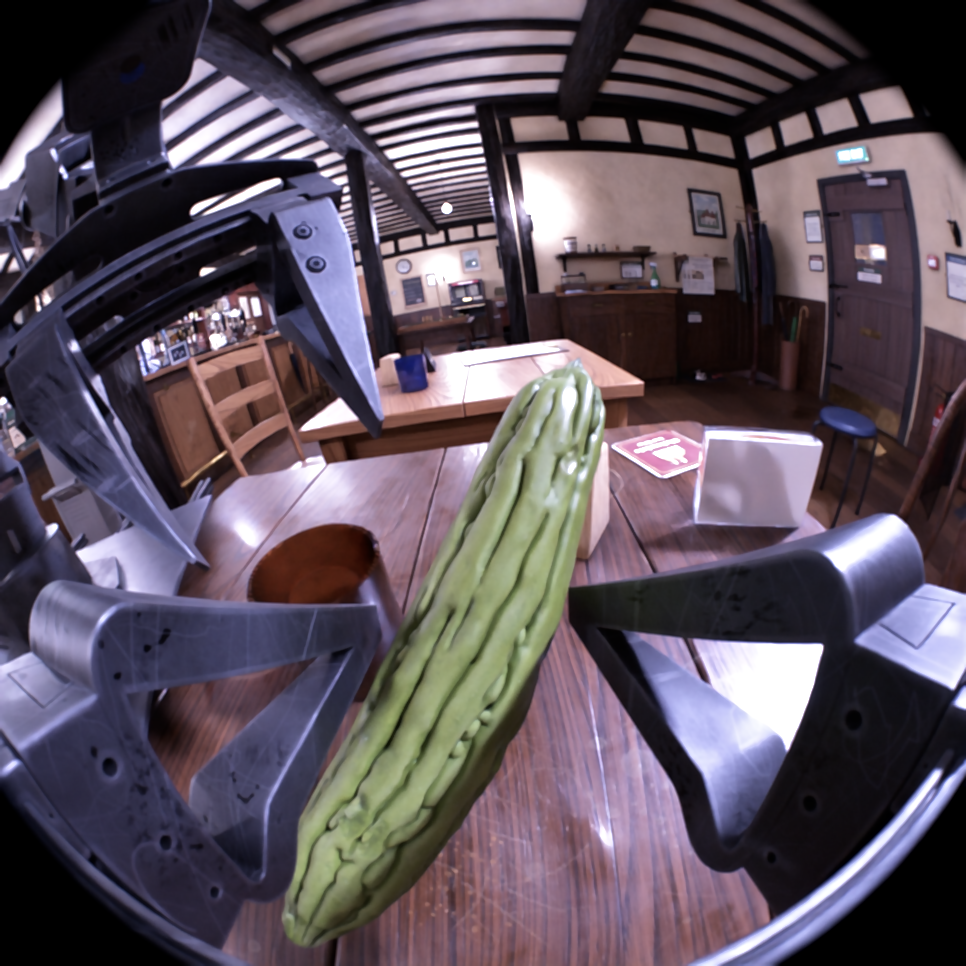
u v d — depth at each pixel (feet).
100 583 0.736
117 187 0.165
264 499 1.399
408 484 1.325
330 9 2.271
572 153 8.233
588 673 0.565
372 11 2.615
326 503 1.284
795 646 0.470
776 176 6.315
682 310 10.345
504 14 3.243
